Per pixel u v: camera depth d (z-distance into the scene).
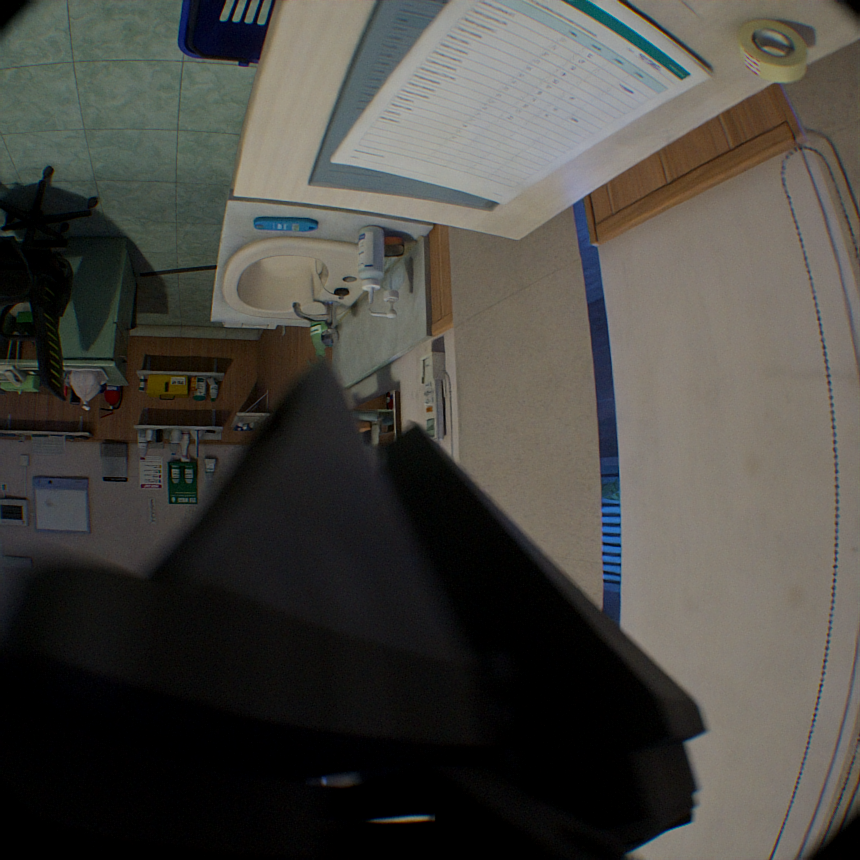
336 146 0.443
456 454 1.006
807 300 0.381
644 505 0.575
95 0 0.825
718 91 0.337
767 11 0.226
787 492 0.402
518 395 0.776
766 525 0.421
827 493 0.361
